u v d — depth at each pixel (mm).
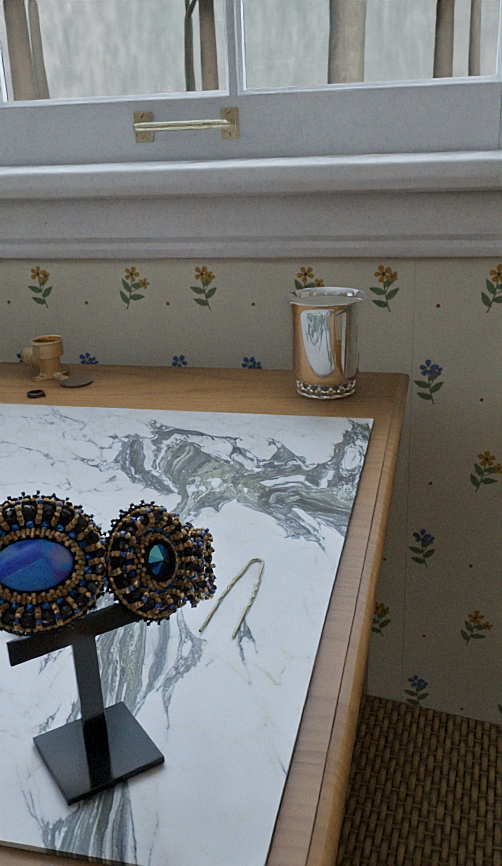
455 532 894
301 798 312
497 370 822
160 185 791
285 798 313
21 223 872
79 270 890
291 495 545
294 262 832
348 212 789
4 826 303
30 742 342
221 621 416
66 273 895
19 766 330
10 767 330
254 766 324
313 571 456
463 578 911
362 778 705
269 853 290
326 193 768
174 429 666
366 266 816
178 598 328
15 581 299
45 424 691
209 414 695
